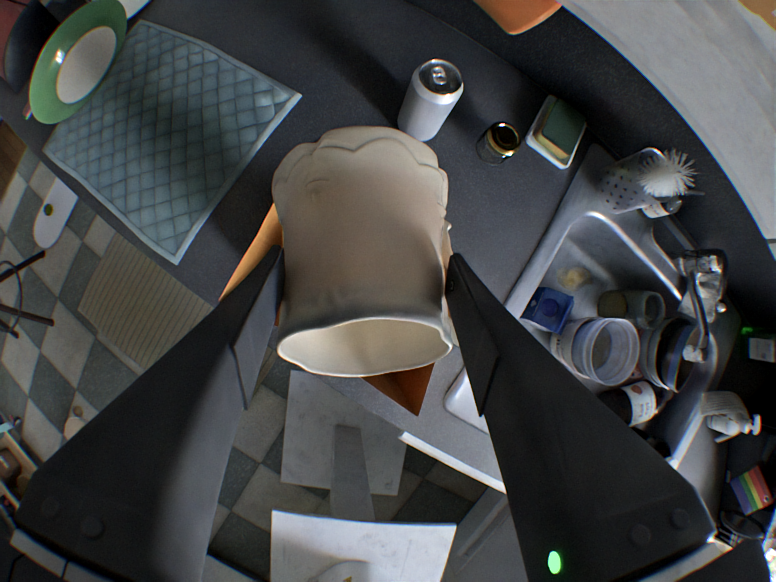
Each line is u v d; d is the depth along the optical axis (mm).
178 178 530
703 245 645
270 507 1453
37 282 1284
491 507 1362
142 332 1370
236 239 550
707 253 559
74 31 262
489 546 1200
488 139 535
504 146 536
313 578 601
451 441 597
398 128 577
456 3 517
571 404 75
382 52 570
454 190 589
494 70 596
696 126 158
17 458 1099
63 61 276
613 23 136
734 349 693
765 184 139
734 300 689
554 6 244
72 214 1309
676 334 620
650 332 680
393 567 626
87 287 1324
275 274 129
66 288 1314
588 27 407
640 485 54
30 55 415
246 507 1440
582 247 751
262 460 1448
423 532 631
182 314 1394
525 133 604
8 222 1236
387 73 572
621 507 51
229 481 1430
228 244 548
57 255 1301
